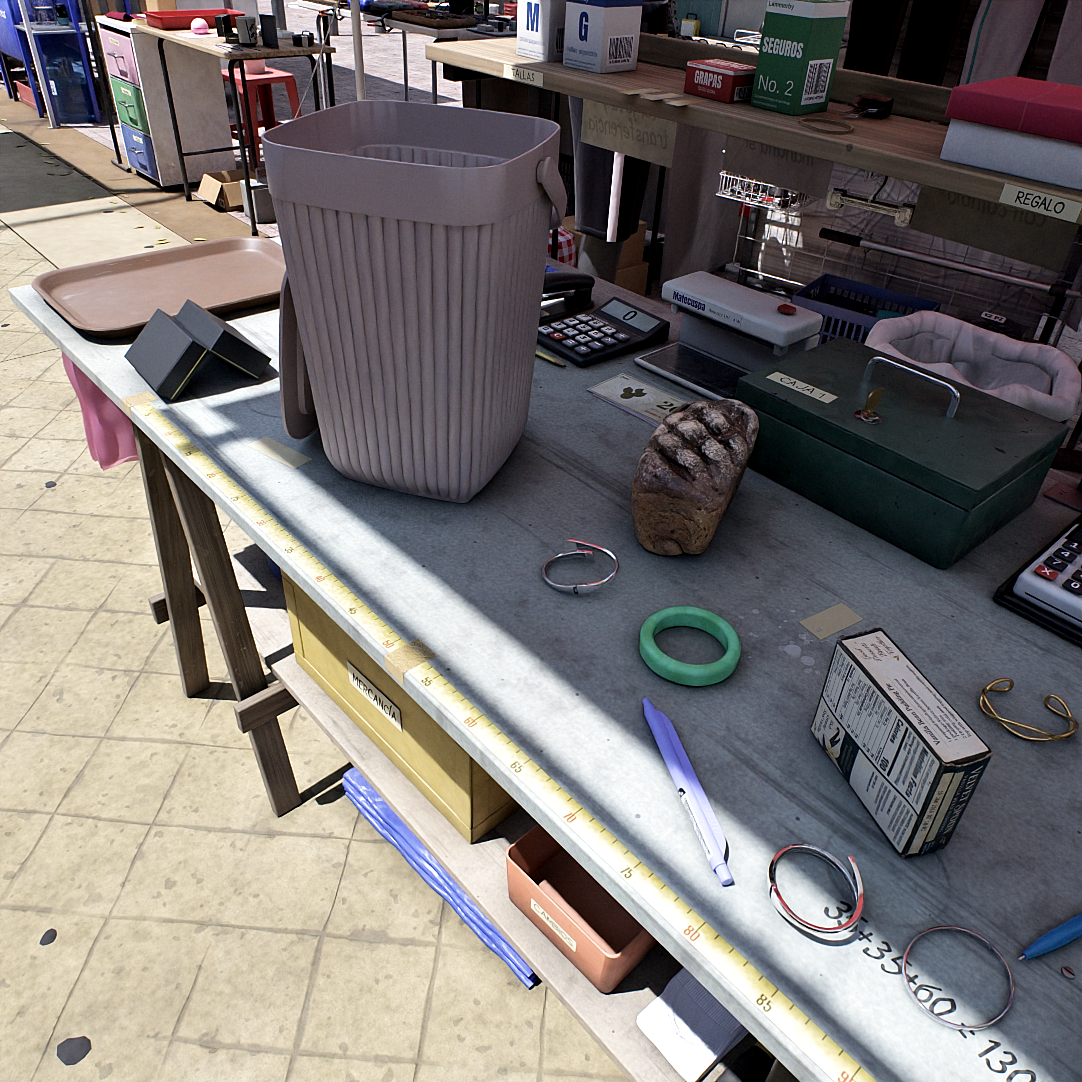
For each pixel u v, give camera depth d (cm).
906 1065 43.5
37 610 177.5
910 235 257.9
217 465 84.7
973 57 213.2
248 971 121.0
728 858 52.5
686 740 59.8
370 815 141.0
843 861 52.7
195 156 413.5
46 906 127.1
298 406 85.6
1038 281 232.9
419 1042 114.7
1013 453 76.3
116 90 407.5
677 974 94.6
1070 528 80.3
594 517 80.7
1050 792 57.7
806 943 48.4
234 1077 110.2
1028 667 67.3
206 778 146.5
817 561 76.9
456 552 75.5
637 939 90.5
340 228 65.7
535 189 68.7
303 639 126.0
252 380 99.3
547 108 124.9
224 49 325.3
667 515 72.5
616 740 59.5
